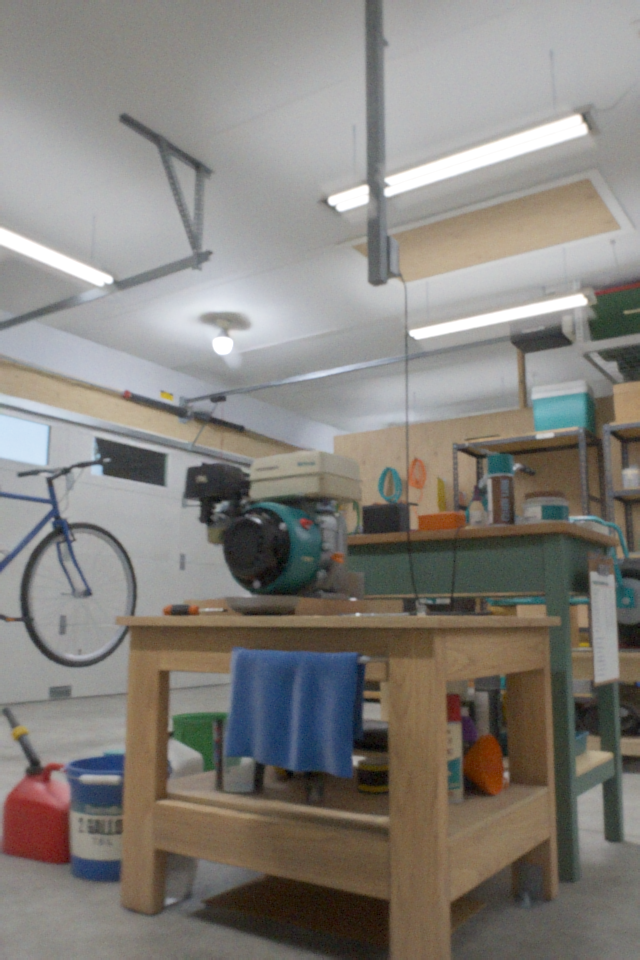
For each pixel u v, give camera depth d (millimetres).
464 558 2039
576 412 5344
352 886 1336
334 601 1772
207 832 1519
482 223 4513
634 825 2272
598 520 3365
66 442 6100
